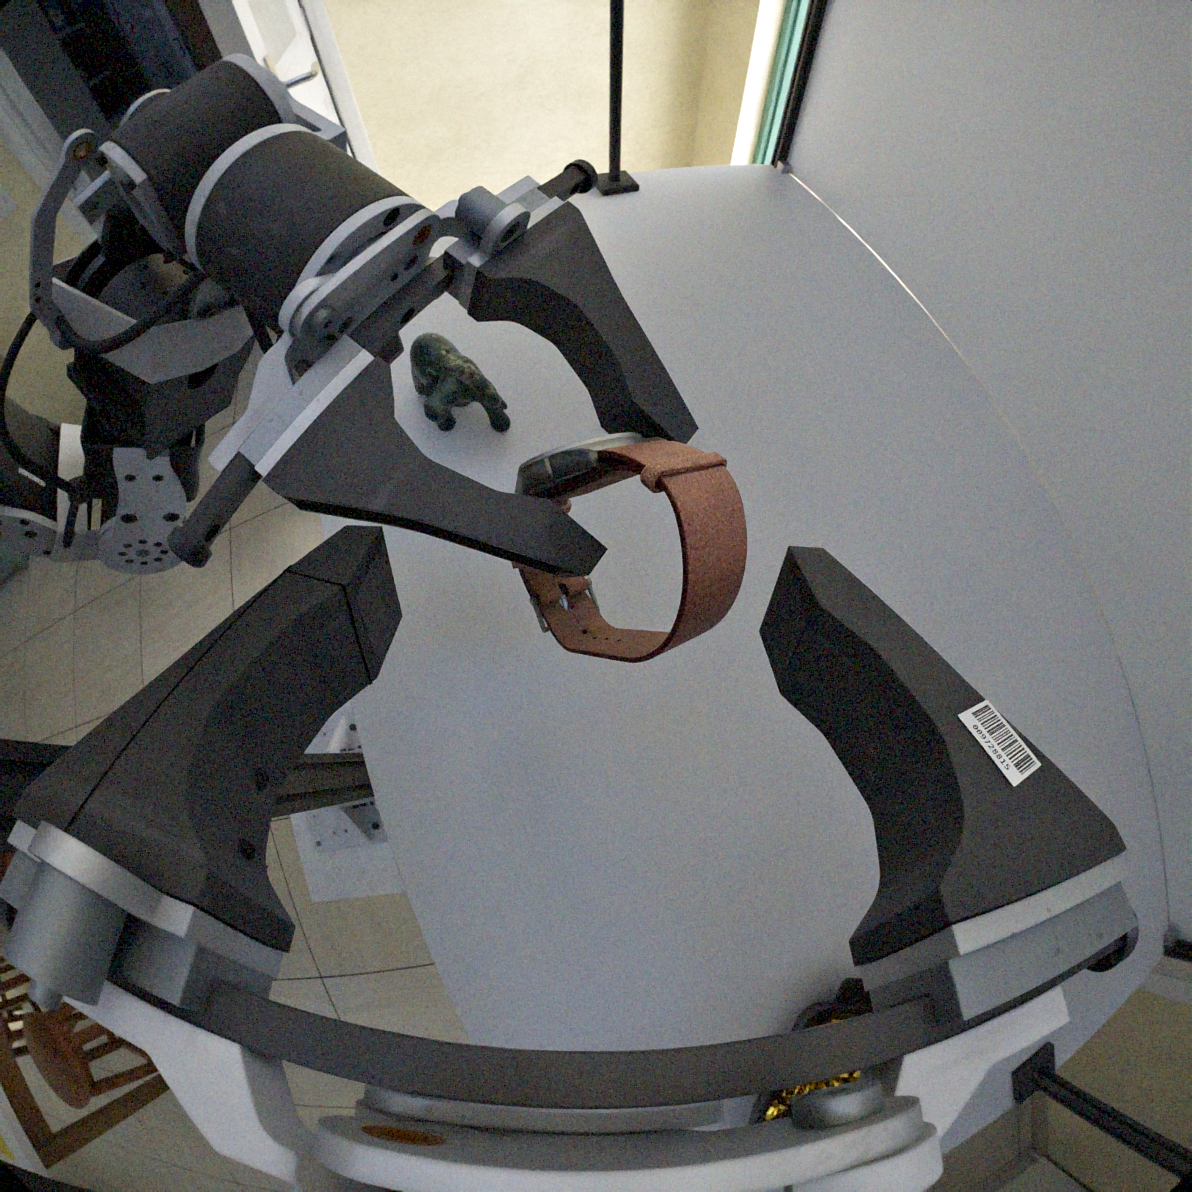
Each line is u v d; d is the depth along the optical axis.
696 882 0.342
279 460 0.099
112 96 1.043
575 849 0.351
